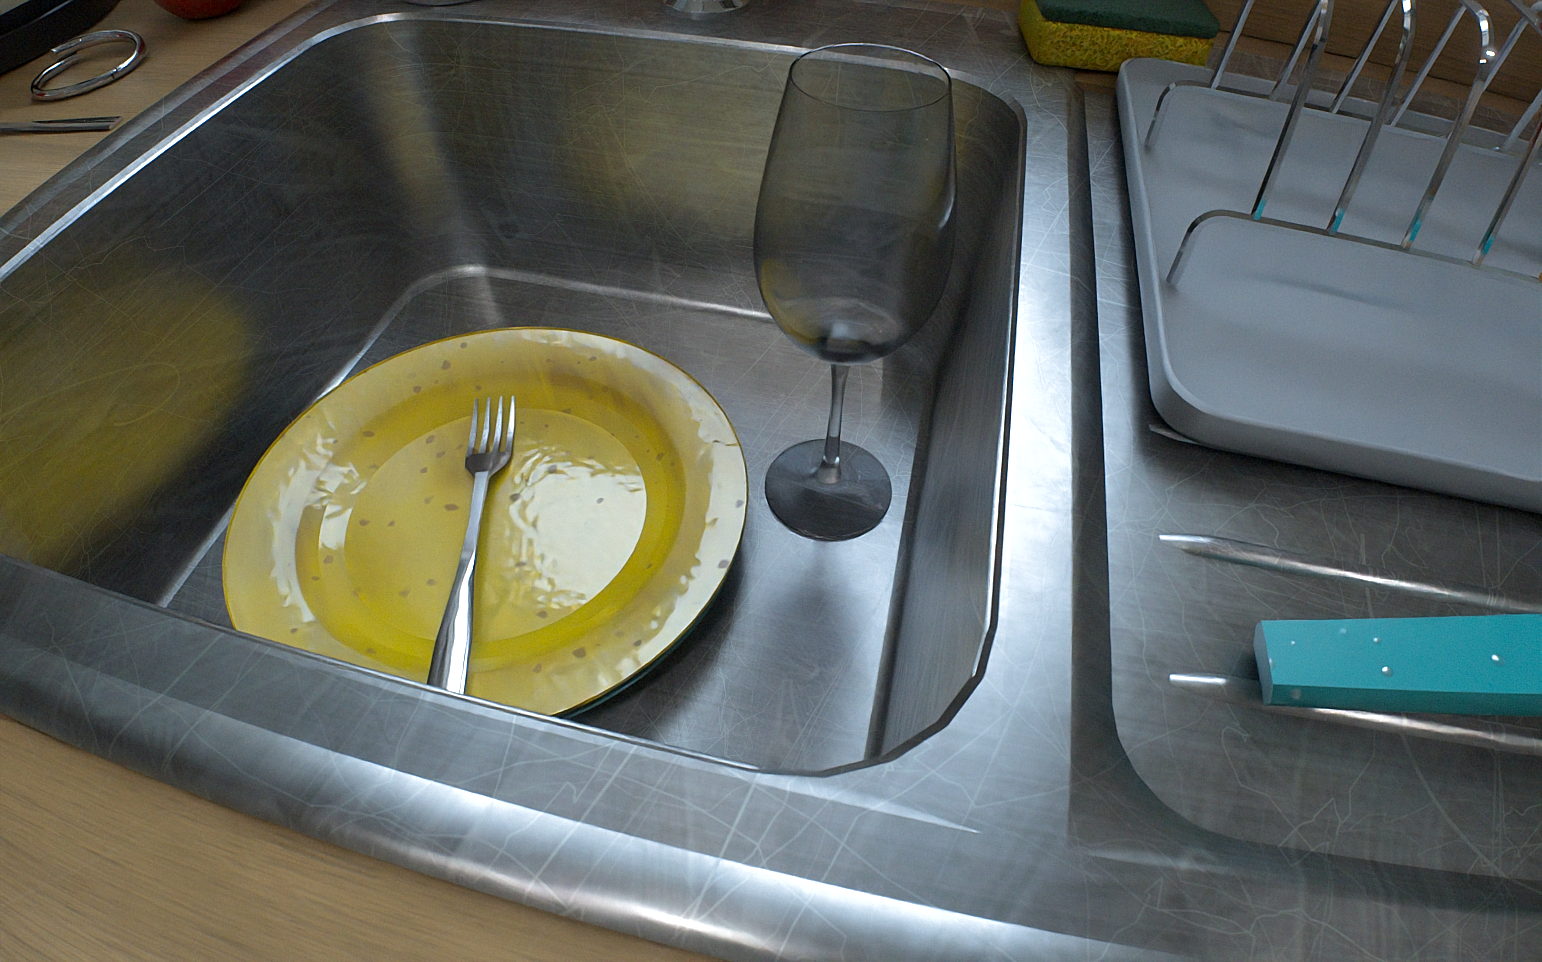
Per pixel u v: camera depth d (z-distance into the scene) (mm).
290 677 189
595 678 348
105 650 190
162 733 175
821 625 400
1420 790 185
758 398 502
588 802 174
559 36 454
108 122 373
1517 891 165
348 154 482
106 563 359
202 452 409
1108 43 420
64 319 323
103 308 341
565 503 427
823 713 370
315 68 442
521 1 471
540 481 437
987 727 188
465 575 382
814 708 372
